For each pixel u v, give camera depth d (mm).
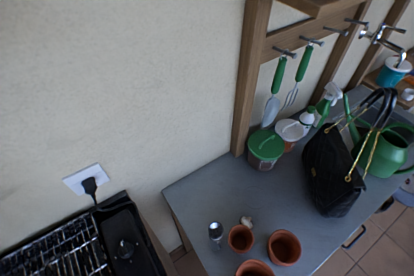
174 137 672
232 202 795
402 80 1309
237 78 653
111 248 565
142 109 532
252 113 851
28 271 582
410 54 1494
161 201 890
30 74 356
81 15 345
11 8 294
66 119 440
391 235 1534
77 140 485
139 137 587
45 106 401
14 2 292
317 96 1041
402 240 1513
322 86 995
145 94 509
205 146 810
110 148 554
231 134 851
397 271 1393
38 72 361
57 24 335
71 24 345
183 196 809
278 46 636
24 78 355
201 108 656
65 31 347
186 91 577
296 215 767
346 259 1439
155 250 650
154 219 959
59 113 424
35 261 598
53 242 606
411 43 1473
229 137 870
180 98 581
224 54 570
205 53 532
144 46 435
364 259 1439
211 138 798
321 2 375
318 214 770
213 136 797
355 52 1037
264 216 764
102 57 403
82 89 420
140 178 708
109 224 603
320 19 668
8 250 579
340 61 892
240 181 849
